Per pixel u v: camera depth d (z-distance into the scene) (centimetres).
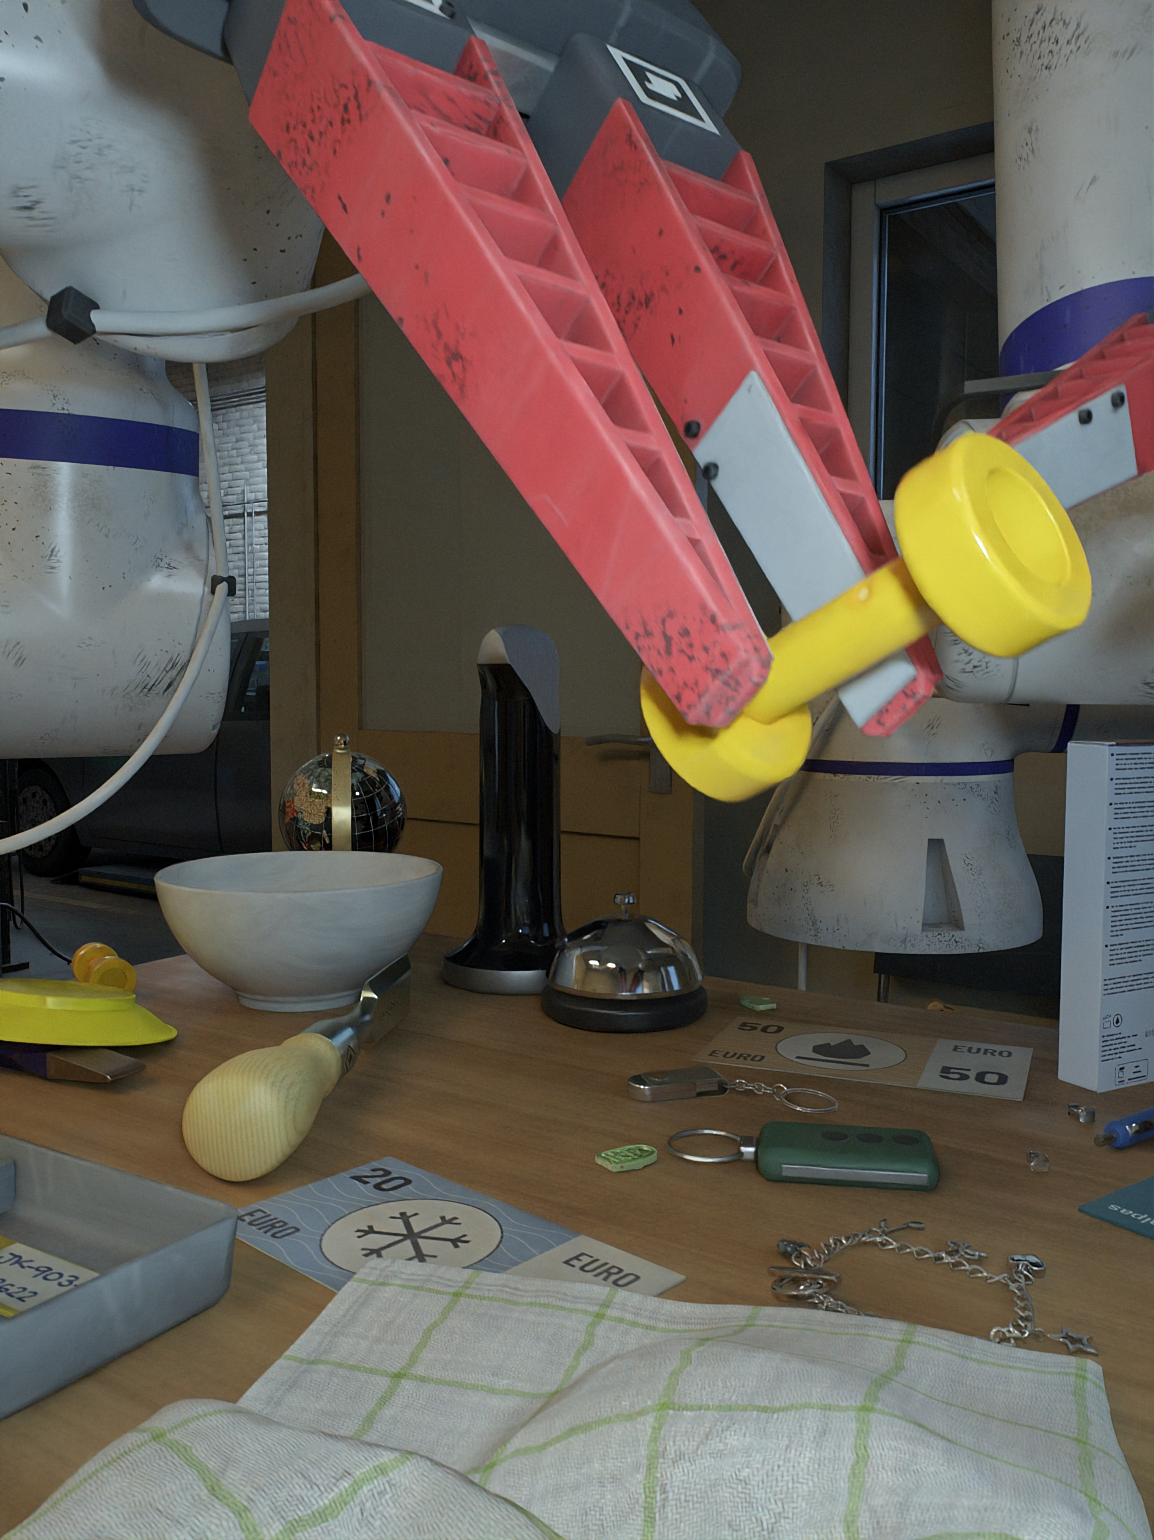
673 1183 42.7
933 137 227.8
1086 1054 52.6
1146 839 52.6
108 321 39.3
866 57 233.2
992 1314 33.9
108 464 69.8
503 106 18.6
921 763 79.8
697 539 14.7
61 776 692.4
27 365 68.5
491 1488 24.9
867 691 16.2
